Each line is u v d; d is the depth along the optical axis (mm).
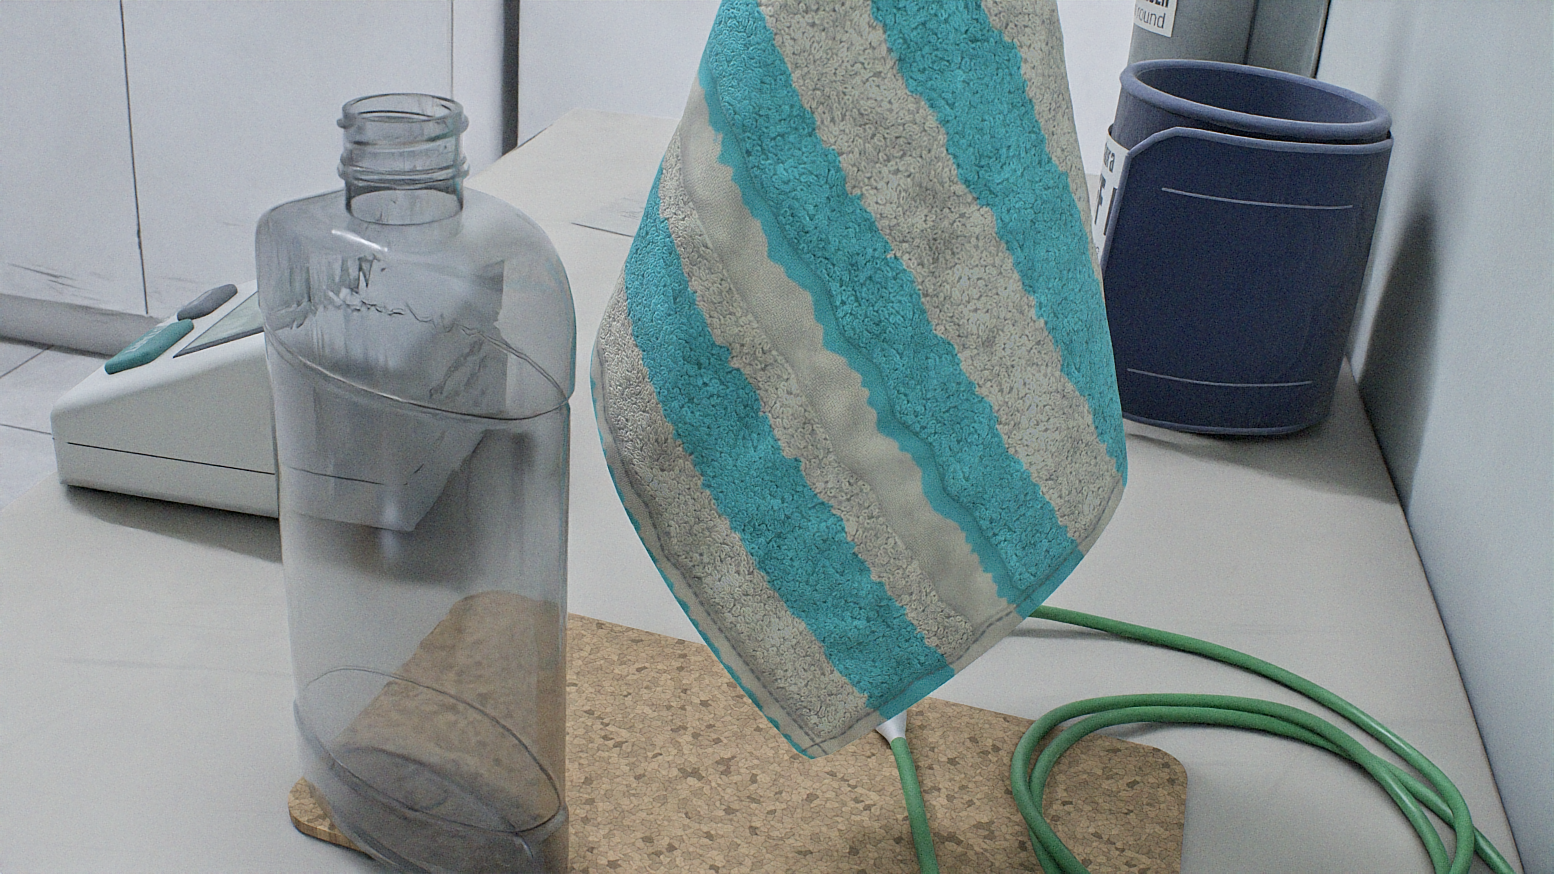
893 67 317
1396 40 739
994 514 363
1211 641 495
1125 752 430
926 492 355
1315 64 965
